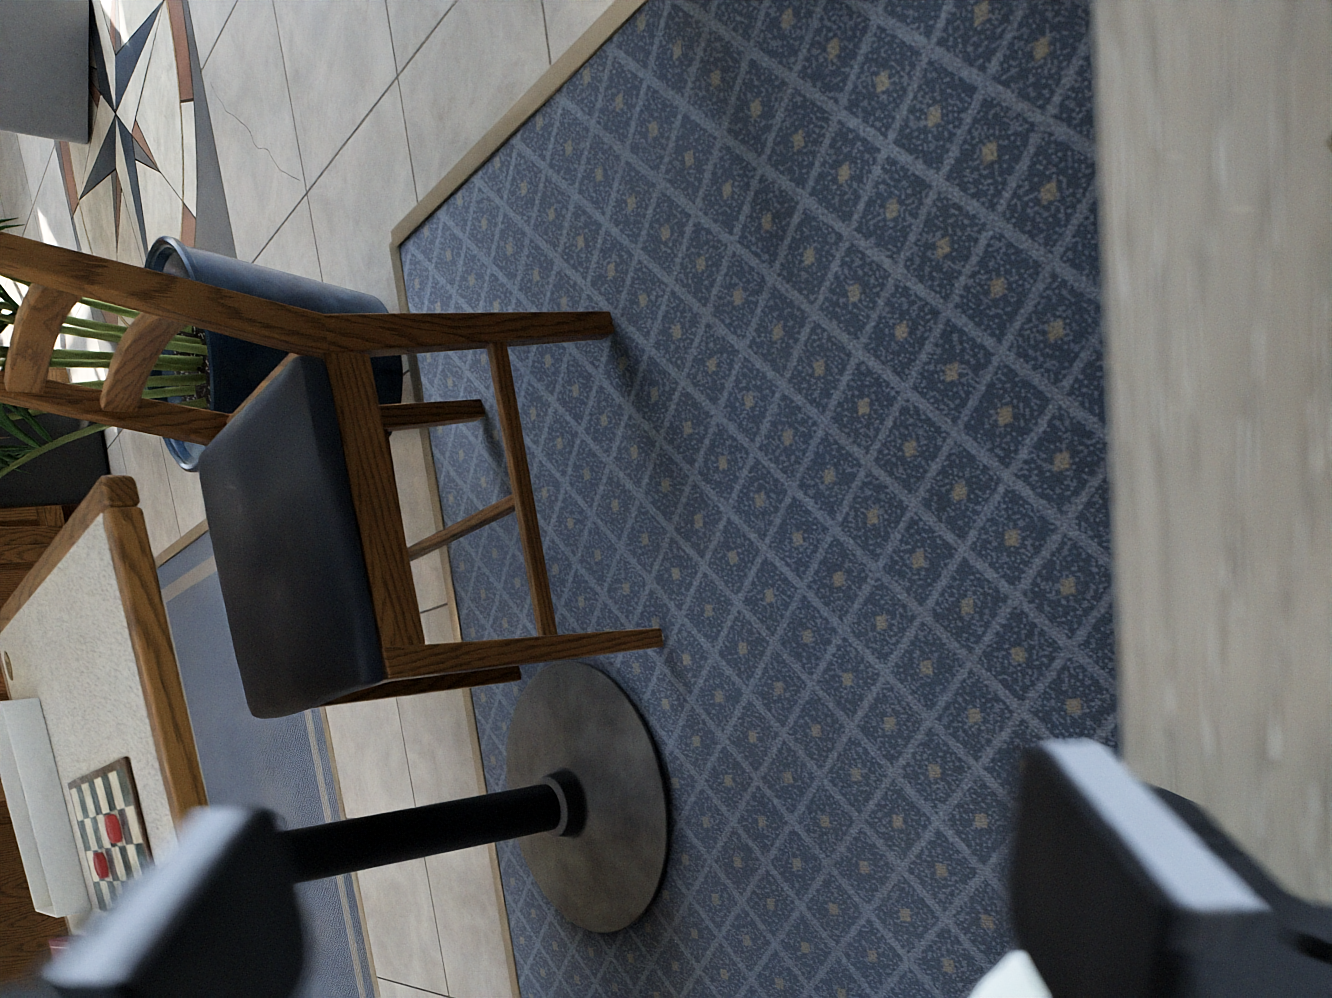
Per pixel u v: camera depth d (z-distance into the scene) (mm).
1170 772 243
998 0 977
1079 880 96
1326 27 191
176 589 3246
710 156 1277
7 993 83
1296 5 193
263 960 113
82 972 87
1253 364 211
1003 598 1109
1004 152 1004
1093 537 1021
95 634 1120
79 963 88
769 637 1380
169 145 2523
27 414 1647
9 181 3652
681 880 1639
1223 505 221
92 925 103
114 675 1097
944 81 1034
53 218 3360
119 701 1106
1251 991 68
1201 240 214
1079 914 97
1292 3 194
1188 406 222
